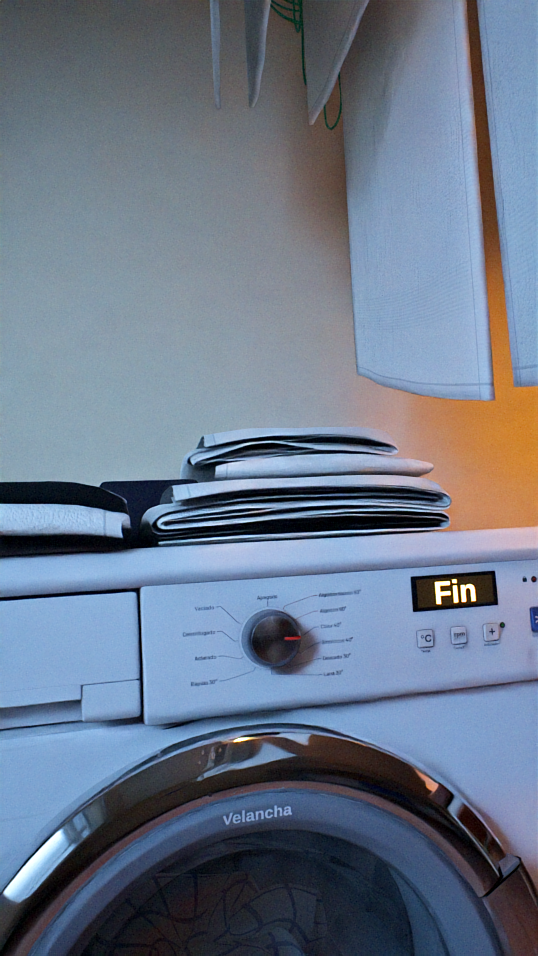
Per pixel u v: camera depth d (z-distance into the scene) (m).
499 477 1.367
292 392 1.280
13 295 1.174
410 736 0.672
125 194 1.244
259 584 0.631
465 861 0.615
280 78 1.349
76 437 1.173
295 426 1.273
